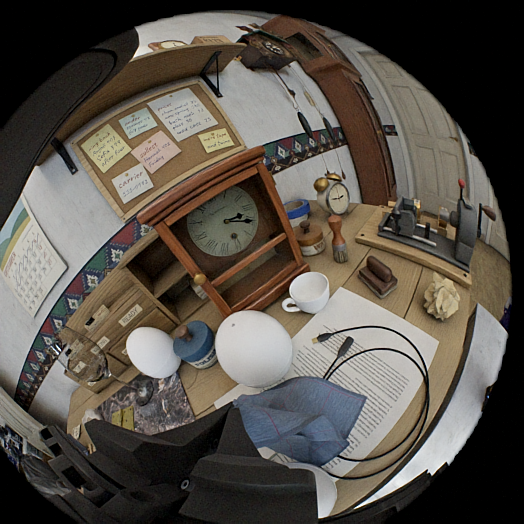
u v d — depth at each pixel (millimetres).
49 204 262
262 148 189
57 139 159
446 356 86
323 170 635
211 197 210
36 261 288
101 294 428
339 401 157
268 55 168
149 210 184
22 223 217
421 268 188
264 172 214
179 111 314
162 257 480
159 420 248
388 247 251
